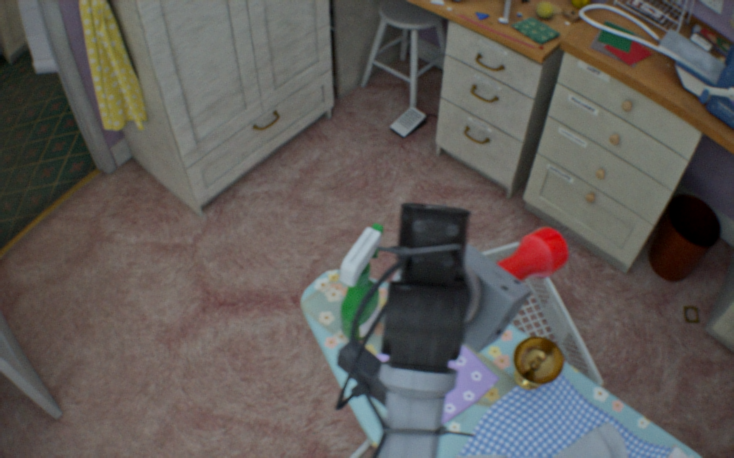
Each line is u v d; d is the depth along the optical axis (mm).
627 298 2061
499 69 1888
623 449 863
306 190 2374
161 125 1936
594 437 879
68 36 1864
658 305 2039
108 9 1553
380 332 1016
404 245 474
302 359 1925
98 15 1582
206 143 2051
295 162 2469
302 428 1777
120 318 2003
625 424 898
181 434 1748
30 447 1656
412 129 2568
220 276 2121
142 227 2258
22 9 2571
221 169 2212
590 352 1930
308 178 2414
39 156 2530
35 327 1961
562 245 674
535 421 911
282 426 1780
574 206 2037
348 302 929
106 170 2419
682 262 1974
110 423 1753
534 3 1942
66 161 2500
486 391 946
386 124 2614
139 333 1969
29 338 1930
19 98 2843
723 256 2175
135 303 2044
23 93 2870
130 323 1992
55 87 2872
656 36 1612
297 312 2034
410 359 396
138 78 1818
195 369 1893
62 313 2005
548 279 1940
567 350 1892
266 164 2463
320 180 2407
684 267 1996
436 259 444
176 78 1758
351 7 2383
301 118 2434
